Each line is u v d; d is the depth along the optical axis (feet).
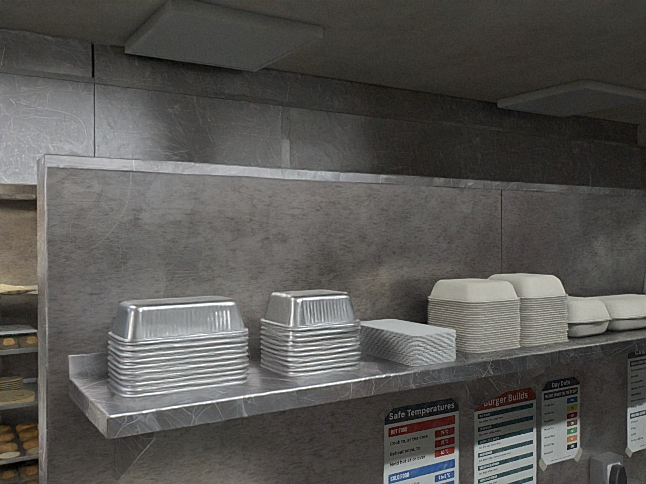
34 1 7.222
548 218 5.271
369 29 8.237
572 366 5.445
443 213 4.662
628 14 7.701
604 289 5.673
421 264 4.554
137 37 8.214
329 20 7.887
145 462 3.518
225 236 3.760
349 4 7.342
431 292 4.309
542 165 13.561
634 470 5.927
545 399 5.259
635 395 5.922
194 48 8.581
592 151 14.442
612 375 5.742
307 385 3.124
